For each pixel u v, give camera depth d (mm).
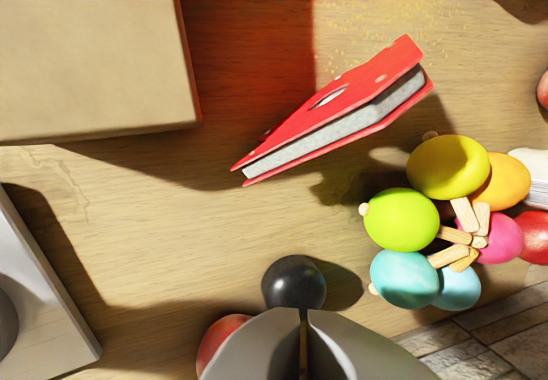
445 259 200
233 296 210
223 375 55
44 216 153
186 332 206
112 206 163
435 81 210
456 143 178
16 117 98
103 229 165
